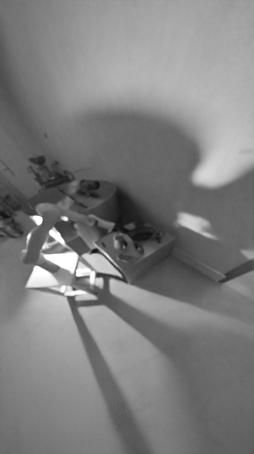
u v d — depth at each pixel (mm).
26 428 757
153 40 526
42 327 1156
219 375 807
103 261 1641
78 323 1140
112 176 1467
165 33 490
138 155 981
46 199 1311
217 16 392
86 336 1059
